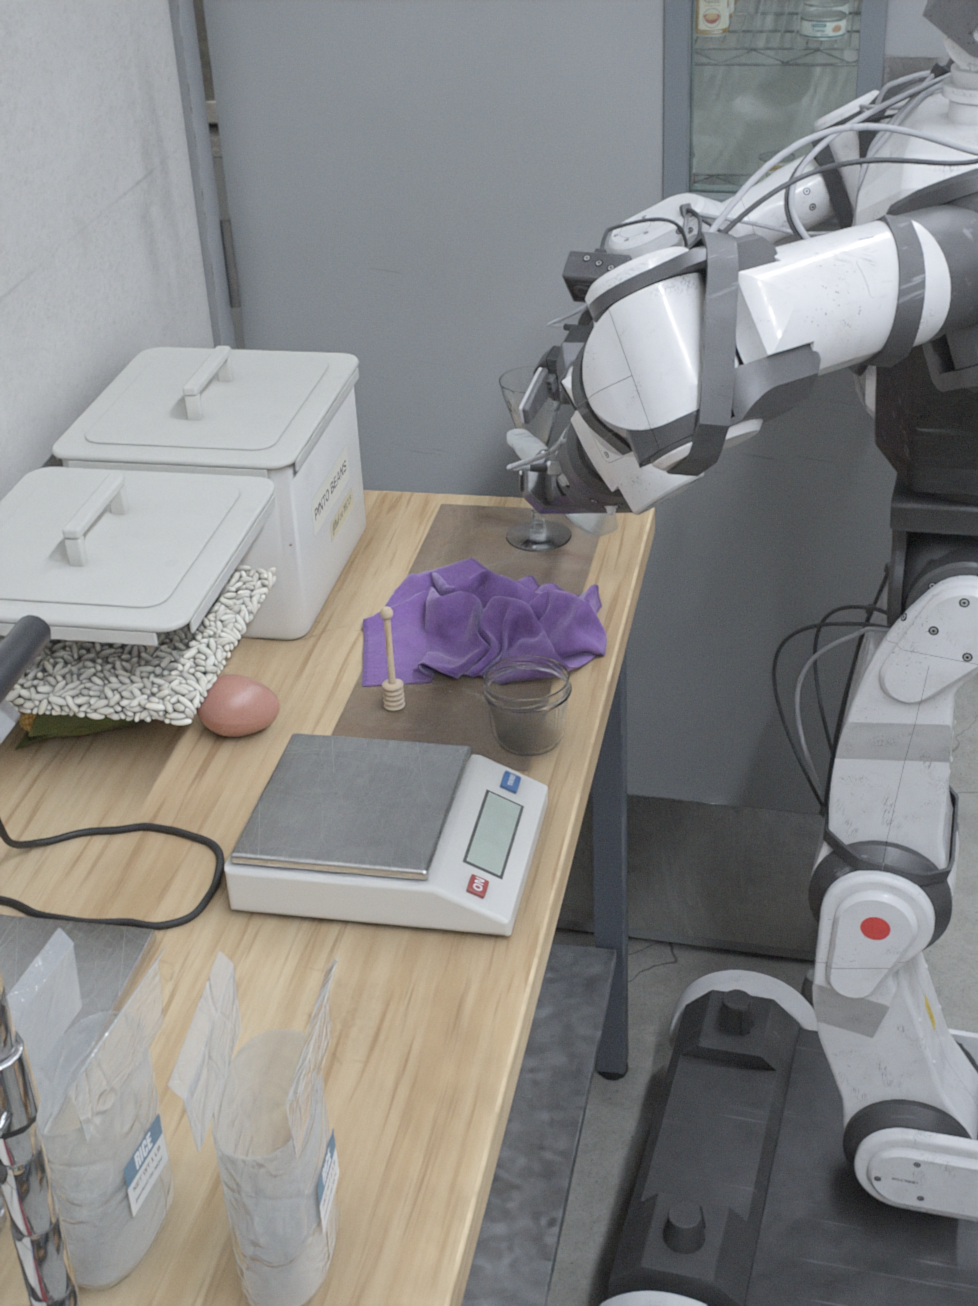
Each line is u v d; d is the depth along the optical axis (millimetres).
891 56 1965
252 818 1486
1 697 1196
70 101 1837
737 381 1135
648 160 2091
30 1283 915
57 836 1569
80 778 1655
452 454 2358
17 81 1720
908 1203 1964
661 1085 2468
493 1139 1265
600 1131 2401
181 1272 1170
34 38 1749
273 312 2313
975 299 1229
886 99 1845
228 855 1546
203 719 1678
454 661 1781
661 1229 1991
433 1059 1326
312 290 2283
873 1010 1861
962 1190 1932
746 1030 2242
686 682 2454
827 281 1156
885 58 1968
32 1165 874
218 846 1547
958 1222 2035
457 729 1694
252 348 2348
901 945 1783
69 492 1692
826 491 2255
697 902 2649
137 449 1774
